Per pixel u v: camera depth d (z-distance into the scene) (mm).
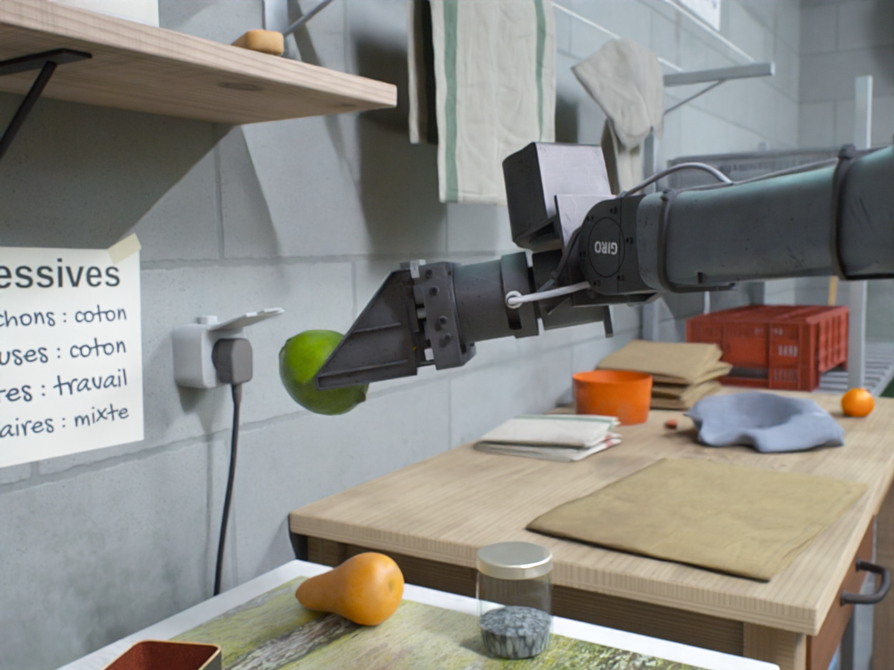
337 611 862
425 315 613
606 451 1448
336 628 858
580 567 941
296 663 788
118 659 714
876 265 387
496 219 1605
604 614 963
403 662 786
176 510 998
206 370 966
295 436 1163
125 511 939
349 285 1249
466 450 1474
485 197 1233
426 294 599
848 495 1142
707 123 2716
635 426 1641
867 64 3729
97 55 663
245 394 1083
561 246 646
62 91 808
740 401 1537
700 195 481
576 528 1023
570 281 580
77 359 882
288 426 1151
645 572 915
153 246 958
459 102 1196
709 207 470
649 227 507
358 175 1257
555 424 1486
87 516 900
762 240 439
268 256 1108
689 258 485
